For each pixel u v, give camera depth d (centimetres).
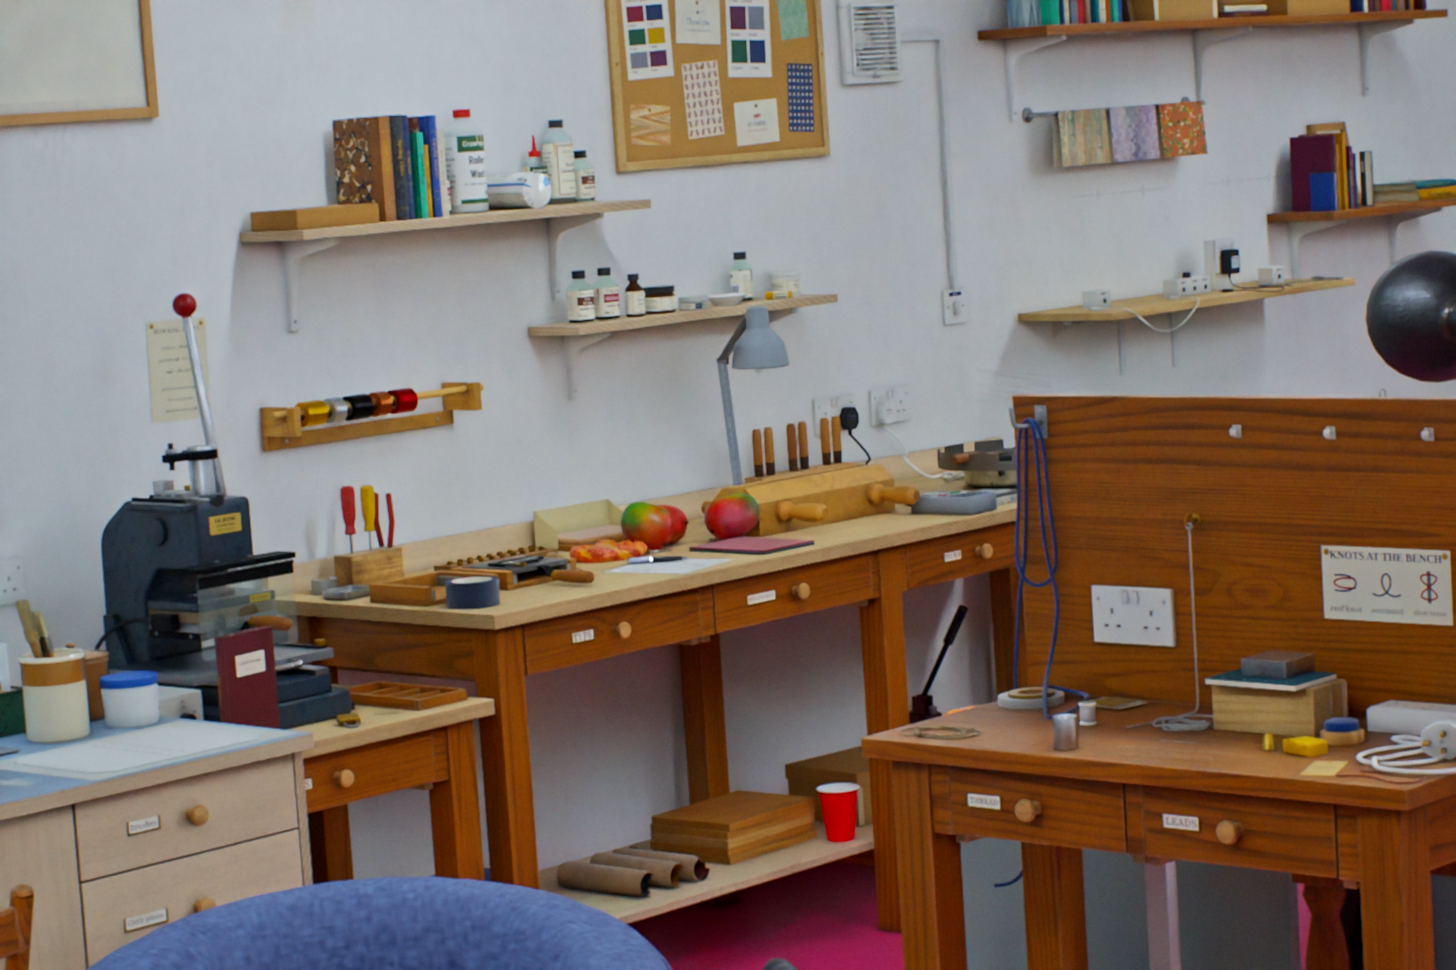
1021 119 895.4
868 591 753.1
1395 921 457.4
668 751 804.8
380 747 650.9
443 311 749.5
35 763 555.0
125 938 544.5
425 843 749.7
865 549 746.7
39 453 672.9
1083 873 567.5
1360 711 501.2
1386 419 492.2
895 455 857.0
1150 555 522.7
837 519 778.9
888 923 766.3
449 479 752.1
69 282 677.0
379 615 689.0
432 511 748.7
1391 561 494.5
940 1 870.1
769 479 810.7
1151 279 938.8
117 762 551.1
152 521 658.8
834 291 843.4
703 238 808.9
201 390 670.6
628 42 787.2
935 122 869.9
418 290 744.1
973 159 881.4
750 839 755.9
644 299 784.1
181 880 552.4
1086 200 916.6
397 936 507.7
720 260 813.4
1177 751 485.5
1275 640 509.5
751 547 735.7
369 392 734.6
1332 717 491.7
